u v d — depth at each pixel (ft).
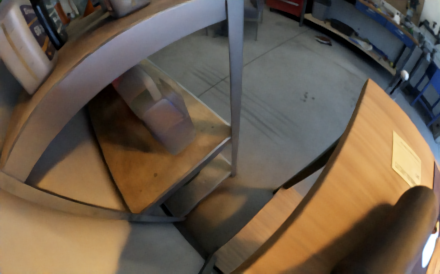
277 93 4.263
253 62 4.981
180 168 1.606
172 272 1.177
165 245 1.591
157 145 1.751
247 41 5.692
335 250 0.328
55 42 0.520
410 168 0.379
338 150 0.510
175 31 0.537
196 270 1.597
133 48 0.468
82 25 0.774
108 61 0.429
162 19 0.462
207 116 1.882
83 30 0.623
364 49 4.614
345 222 0.365
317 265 0.317
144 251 1.139
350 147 0.482
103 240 0.796
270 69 4.770
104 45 0.379
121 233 1.071
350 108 3.881
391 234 0.184
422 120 3.331
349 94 4.146
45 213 0.451
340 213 0.382
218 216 2.929
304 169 1.657
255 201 3.011
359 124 0.524
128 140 1.816
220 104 4.201
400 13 2.093
